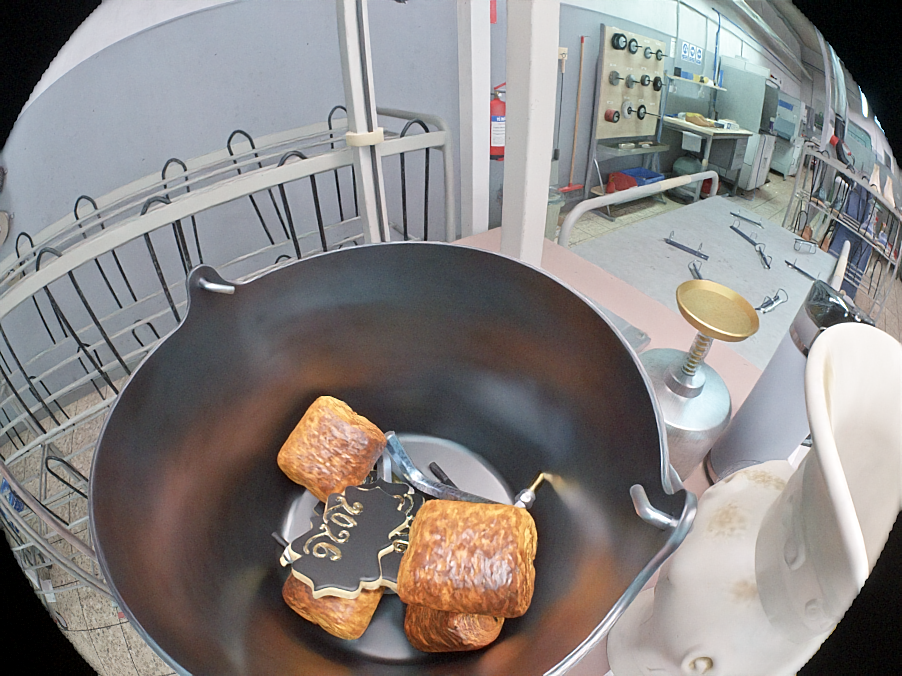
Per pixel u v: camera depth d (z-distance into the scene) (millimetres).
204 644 128
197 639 128
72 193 1213
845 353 109
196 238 883
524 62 334
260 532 316
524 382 330
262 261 2051
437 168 2363
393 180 2244
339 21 429
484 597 203
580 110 2719
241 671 122
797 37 4249
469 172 1021
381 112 879
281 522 353
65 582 866
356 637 250
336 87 1738
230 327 299
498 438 383
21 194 981
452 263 326
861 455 117
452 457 420
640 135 3145
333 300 346
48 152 1005
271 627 217
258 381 330
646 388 198
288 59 1519
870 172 2763
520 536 233
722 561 136
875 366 107
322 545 260
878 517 95
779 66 4513
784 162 4979
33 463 1293
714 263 807
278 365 342
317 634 271
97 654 656
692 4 2611
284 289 323
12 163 826
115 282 1581
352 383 394
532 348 311
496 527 236
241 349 310
